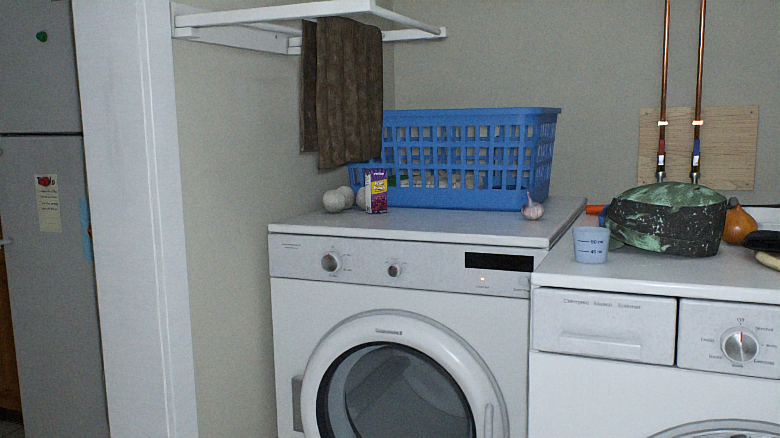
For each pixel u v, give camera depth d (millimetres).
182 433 1381
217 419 1520
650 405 1021
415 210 1791
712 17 2004
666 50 2019
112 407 1416
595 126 2181
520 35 2230
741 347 936
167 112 1300
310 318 1604
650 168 2118
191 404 1404
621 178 2174
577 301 1036
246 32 1533
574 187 2236
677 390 1002
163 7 1278
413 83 2400
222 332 1524
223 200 1508
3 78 2106
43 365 2234
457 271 1436
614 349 1000
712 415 988
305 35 1288
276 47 1653
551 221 1565
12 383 2571
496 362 1437
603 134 2175
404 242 1476
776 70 1960
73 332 2154
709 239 1135
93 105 1311
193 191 1410
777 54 1953
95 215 1352
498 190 1728
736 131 2009
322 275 1568
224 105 1497
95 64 1293
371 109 1538
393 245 1486
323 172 1947
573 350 1024
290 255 1595
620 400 1037
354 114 1423
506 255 1388
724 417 982
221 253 1509
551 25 2187
